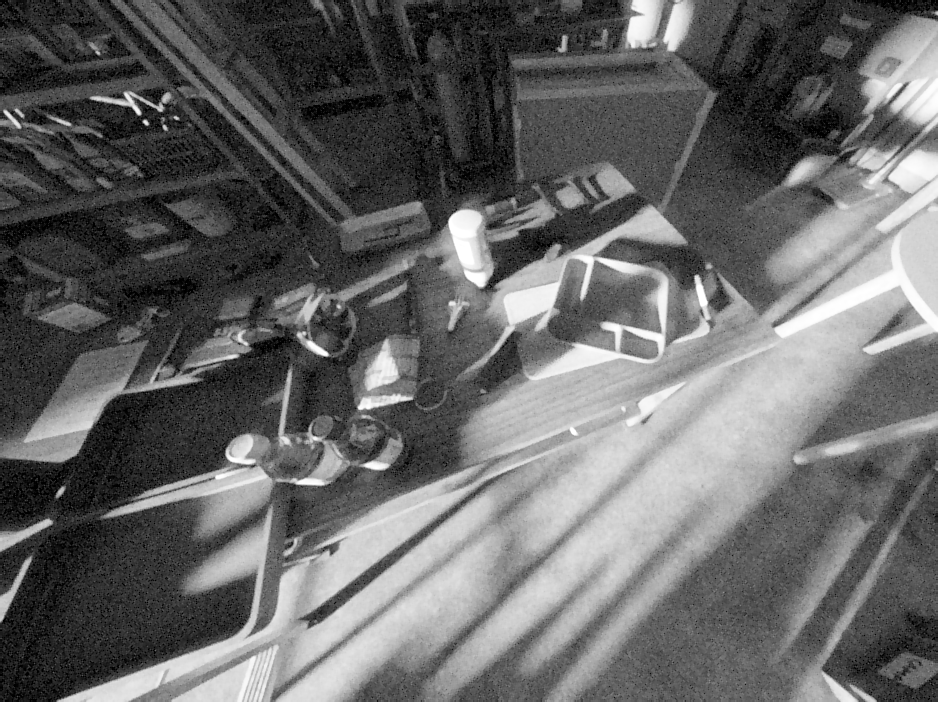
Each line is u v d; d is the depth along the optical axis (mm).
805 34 2478
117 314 681
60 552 424
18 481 439
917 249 865
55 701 336
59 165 1467
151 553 425
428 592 1063
